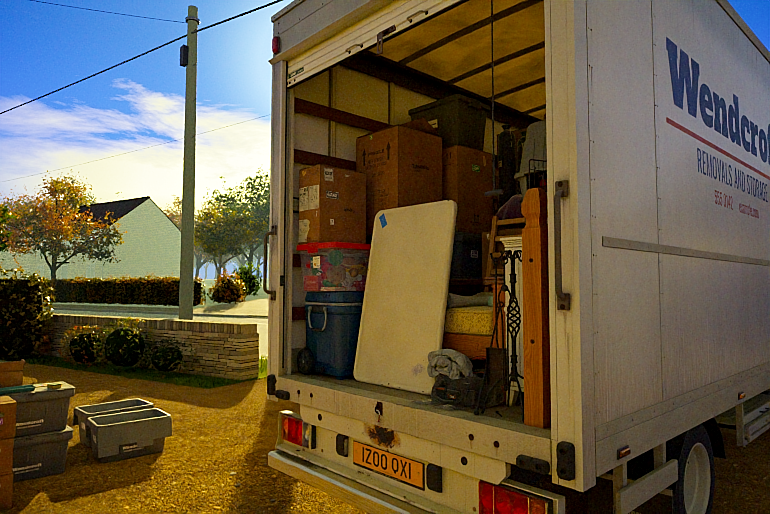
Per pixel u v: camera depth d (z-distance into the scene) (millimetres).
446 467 2419
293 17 3499
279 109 3587
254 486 3940
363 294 3453
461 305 3063
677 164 2739
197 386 7877
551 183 2077
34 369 9514
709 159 3099
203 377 8647
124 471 4239
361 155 3980
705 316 2935
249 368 8551
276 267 3531
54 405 4168
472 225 4086
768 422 3944
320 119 3880
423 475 2569
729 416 3642
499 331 2726
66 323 11036
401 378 3007
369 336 3278
